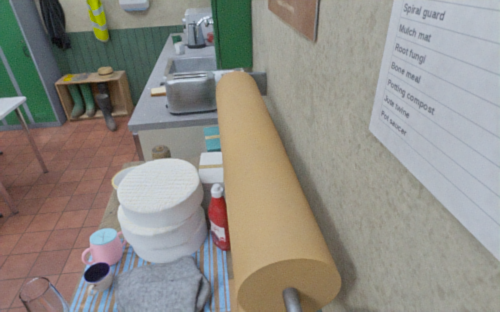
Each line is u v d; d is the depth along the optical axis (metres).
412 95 0.263
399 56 0.276
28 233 2.216
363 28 0.349
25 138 3.490
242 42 1.281
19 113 2.551
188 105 1.654
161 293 0.755
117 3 3.482
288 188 0.458
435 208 0.258
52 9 3.309
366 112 0.362
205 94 1.633
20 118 2.569
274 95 0.920
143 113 1.724
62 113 3.772
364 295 0.416
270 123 0.666
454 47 0.213
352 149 0.410
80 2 3.439
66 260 1.996
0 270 1.949
